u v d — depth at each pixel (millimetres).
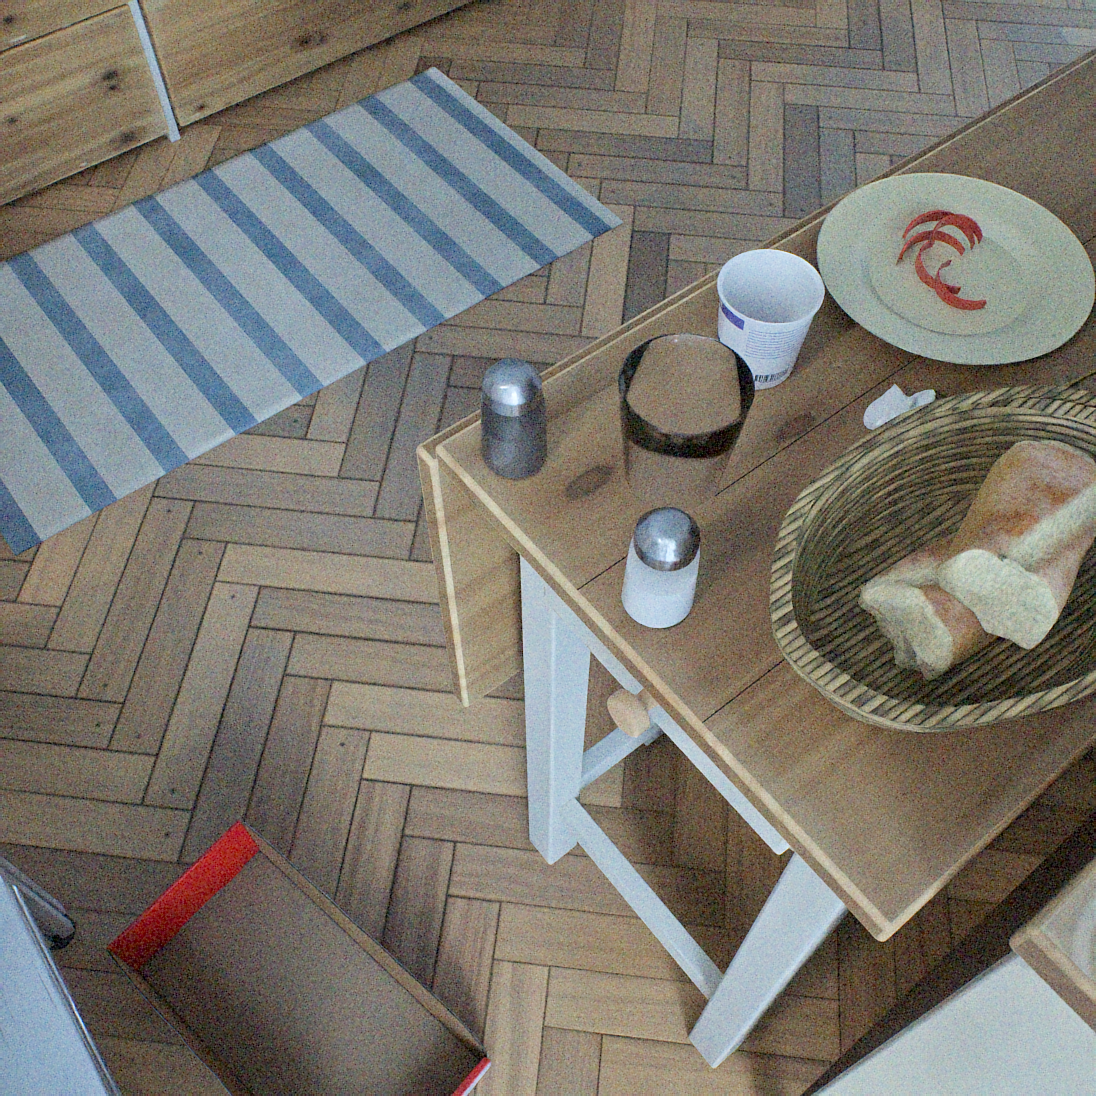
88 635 1477
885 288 782
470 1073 1150
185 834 1332
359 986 1237
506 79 2139
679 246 1889
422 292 1821
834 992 1238
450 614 902
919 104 2104
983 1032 550
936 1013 584
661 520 583
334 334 1769
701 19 2250
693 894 1296
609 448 710
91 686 1437
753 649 632
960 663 621
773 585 568
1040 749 600
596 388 737
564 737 1026
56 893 1293
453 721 1413
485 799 1357
